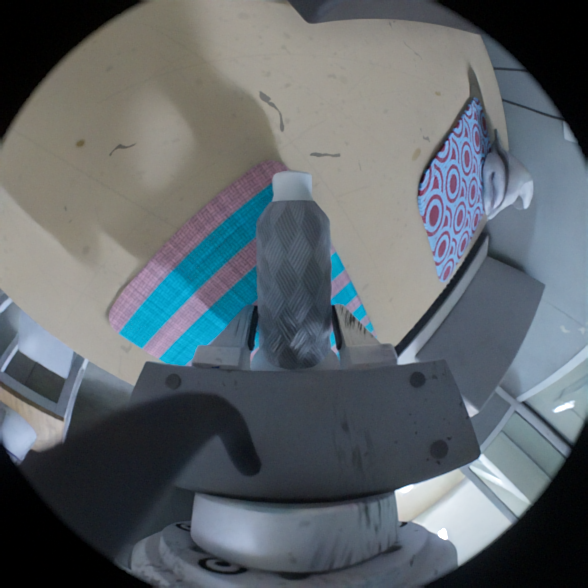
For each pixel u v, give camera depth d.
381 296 0.181
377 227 0.142
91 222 0.067
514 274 0.392
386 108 0.100
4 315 0.387
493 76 0.118
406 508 3.565
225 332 0.097
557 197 0.188
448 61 0.090
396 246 0.161
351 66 0.078
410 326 0.243
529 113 0.131
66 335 0.077
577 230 0.165
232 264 0.108
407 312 0.221
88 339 0.086
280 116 0.083
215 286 0.109
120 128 0.055
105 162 0.059
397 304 0.202
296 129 0.089
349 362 0.079
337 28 0.060
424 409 0.051
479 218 0.223
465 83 0.110
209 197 0.089
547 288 0.337
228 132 0.078
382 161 0.119
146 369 0.065
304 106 0.084
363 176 0.118
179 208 0.085
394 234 0.154
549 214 0.235
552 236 0.254
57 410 0.245
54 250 0.060
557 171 0.152
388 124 0.107
